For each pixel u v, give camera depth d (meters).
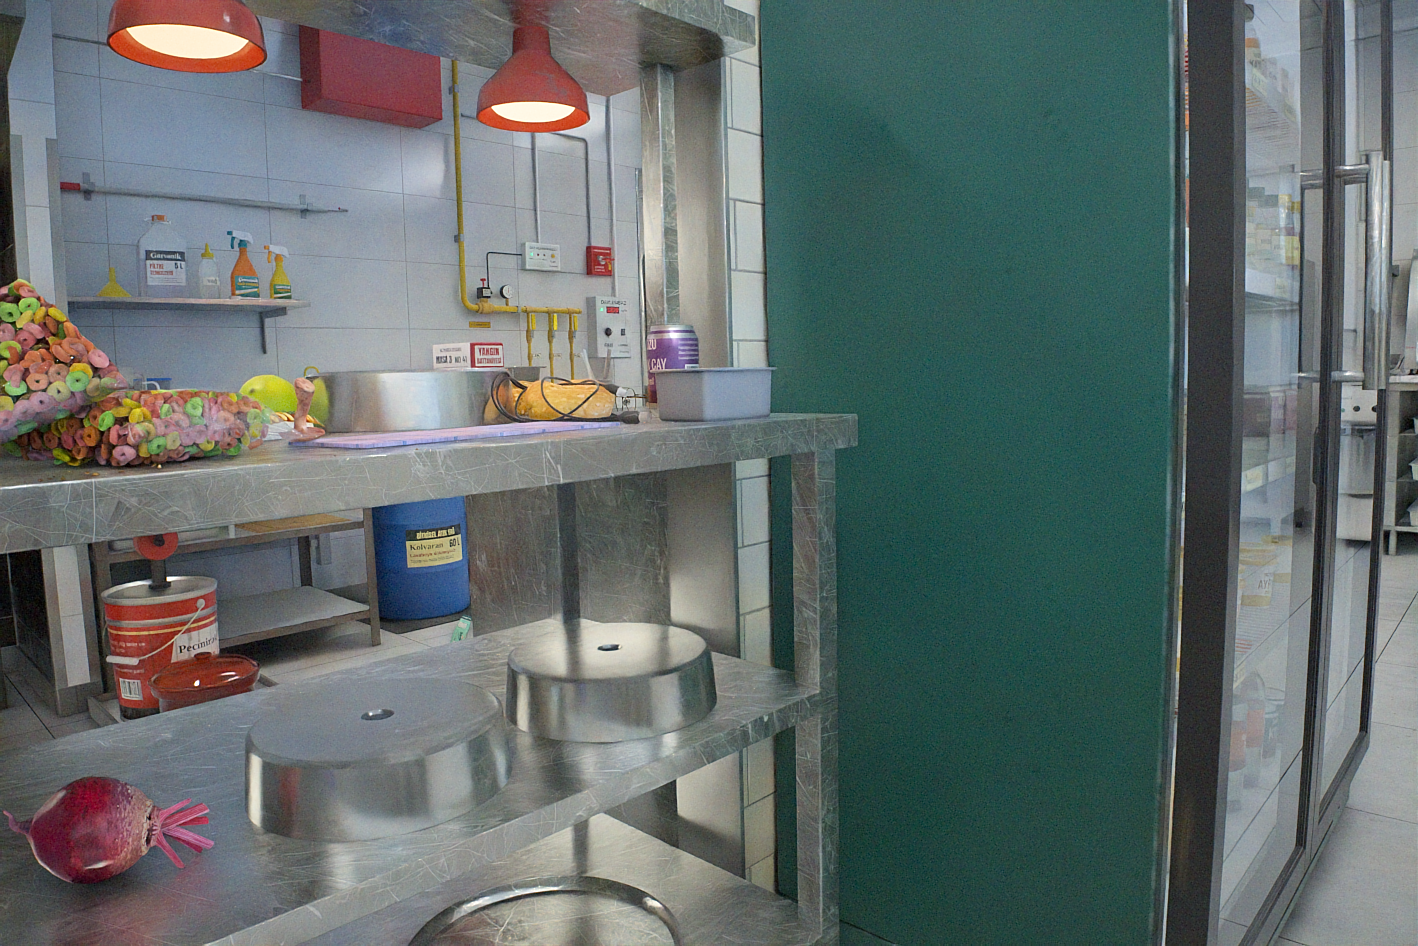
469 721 0.886
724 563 1.353
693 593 1.404
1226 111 0.917
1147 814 1.036
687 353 1.162
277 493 0.643
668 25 1.120
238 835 0.800
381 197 4.031
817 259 1.289
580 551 1.674
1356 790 1.986
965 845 1.205
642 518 1.550
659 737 1.014
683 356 1.160
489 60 1.222
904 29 1.161
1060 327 1.060
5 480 0.563
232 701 1.151
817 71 1.259
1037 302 1.076
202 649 2.569
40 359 0.591
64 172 3.155
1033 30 1.047
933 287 1.169
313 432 0.810
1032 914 1.145
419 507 3.684
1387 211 1.326
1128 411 1.015
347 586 4.004
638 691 1.009
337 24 1.072
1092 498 1.052
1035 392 1.088
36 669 2.848
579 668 1.044
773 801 1.447
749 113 1.331
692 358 1.168
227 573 3.639
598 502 1.626
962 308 1.143
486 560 1.894
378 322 4.054
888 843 1.292
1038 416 1.088
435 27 1.097
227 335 3.596
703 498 1.371
